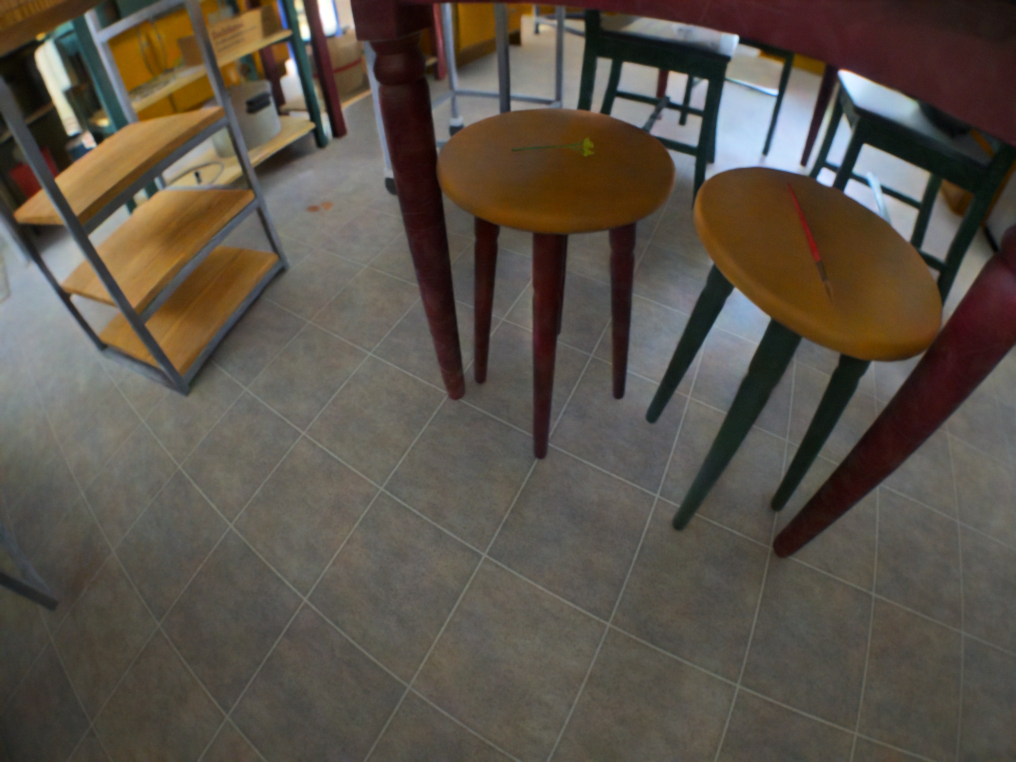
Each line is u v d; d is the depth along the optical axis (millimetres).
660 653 586
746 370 905
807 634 573
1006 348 260
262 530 720
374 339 999
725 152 1592
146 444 834
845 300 363
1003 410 787
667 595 639
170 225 936
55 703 480
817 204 475
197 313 1004
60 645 545
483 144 567
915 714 460
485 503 751
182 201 1018
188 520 726
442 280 667
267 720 527
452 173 512
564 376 913
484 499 756
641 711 538
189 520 726
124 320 1017
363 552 699
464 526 727
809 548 659
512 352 958
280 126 1679
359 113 1994
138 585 638
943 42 182
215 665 569
